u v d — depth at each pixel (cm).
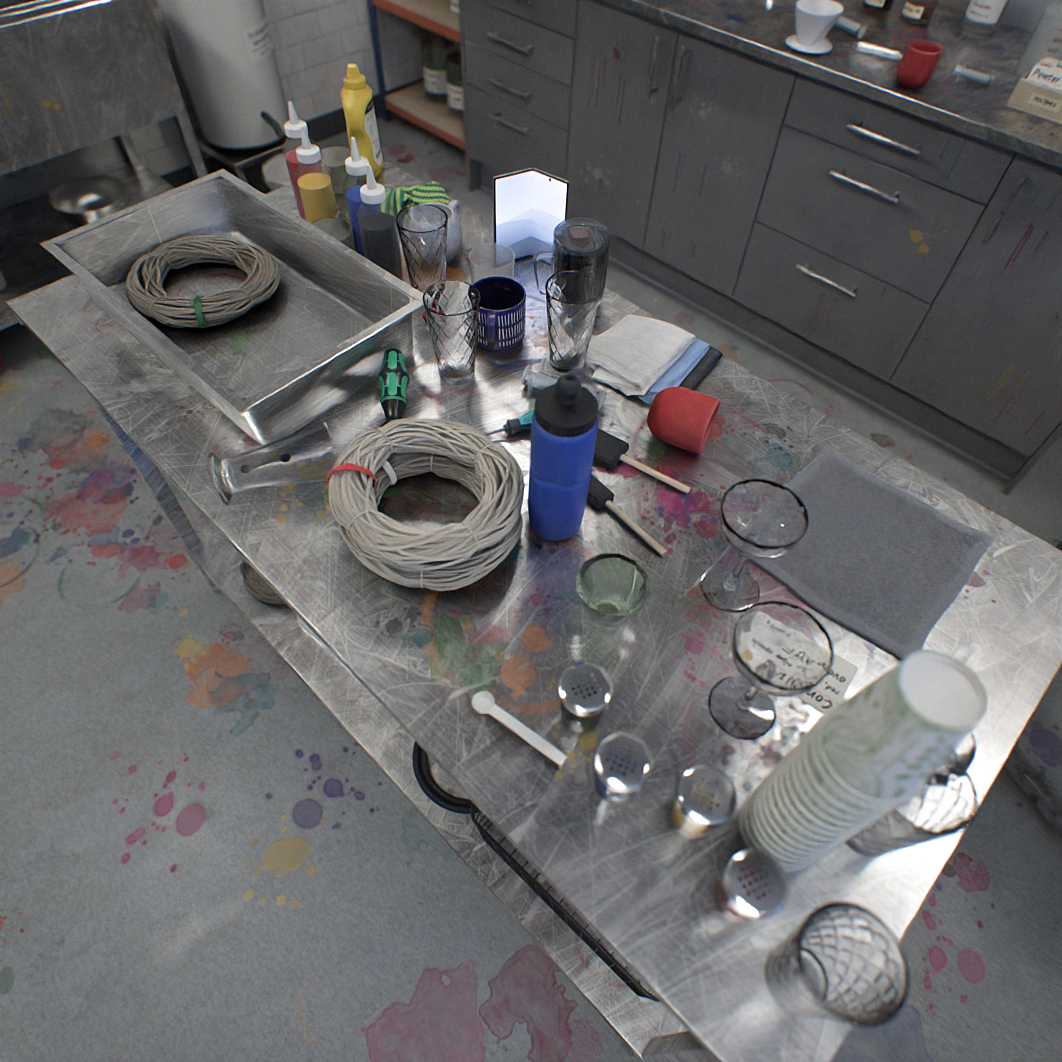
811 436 104.7
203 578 193.0
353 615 85.2
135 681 175.1
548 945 126.5
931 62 169.5
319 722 170.1
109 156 278.0
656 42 209.9
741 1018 62.5
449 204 126.4
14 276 237.1
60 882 148.5
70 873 149.5
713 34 197.2
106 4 195.5
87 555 196.5
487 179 310.5
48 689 173.3
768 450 102.8
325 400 103.0
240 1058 131.9
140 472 151.1
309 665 157.1
